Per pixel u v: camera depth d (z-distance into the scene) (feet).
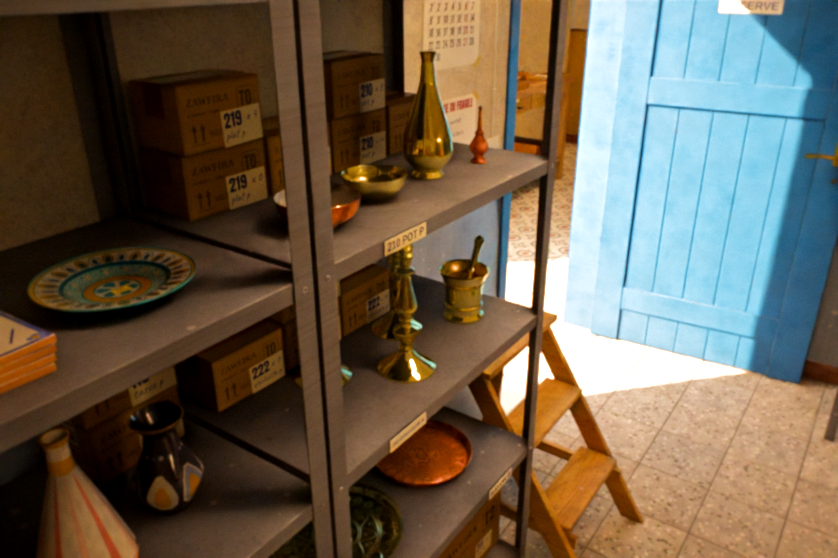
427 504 5.361
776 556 7.123
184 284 3.039
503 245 7.968
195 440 4.037
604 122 10.187
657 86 9.492
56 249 3.415
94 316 2.763
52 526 2.844
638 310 10.814
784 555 7.135
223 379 4.246
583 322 11.553
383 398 4.427
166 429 3.289
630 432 9.014
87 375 2.366
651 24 9.250
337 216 3.523
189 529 3.401
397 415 4.259
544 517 6.533
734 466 8.401
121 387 2.441
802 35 8.483
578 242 11.101
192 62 4.071
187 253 3.366
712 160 9.518
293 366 4.744
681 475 8.254
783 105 8.819
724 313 10.156
